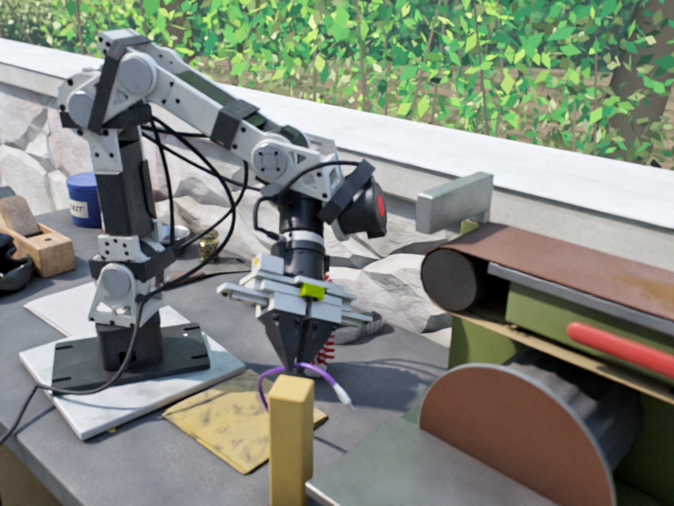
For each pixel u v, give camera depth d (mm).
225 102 786
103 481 757
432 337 1080
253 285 731
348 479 601
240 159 1296
